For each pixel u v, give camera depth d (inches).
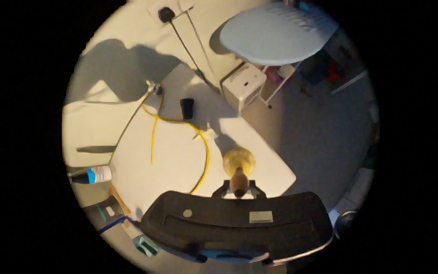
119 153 13.06
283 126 40.51
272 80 42.93
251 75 26.58
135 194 11.77
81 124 7.27
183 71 12.16
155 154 11.59
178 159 11.00
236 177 4.68
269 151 9.60
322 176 34.21
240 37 10.20
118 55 7.27
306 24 8.64
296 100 40.39
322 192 32.89
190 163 10.74
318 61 37.91
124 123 16.09
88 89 6.19
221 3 9.49
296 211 2.71
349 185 28.21
